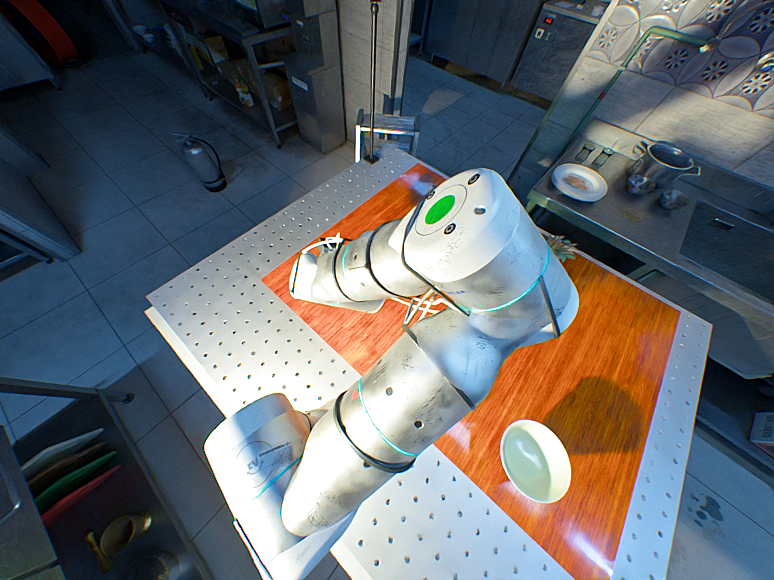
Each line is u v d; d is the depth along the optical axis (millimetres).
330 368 772
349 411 264
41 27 2816
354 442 250
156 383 1522
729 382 1511
